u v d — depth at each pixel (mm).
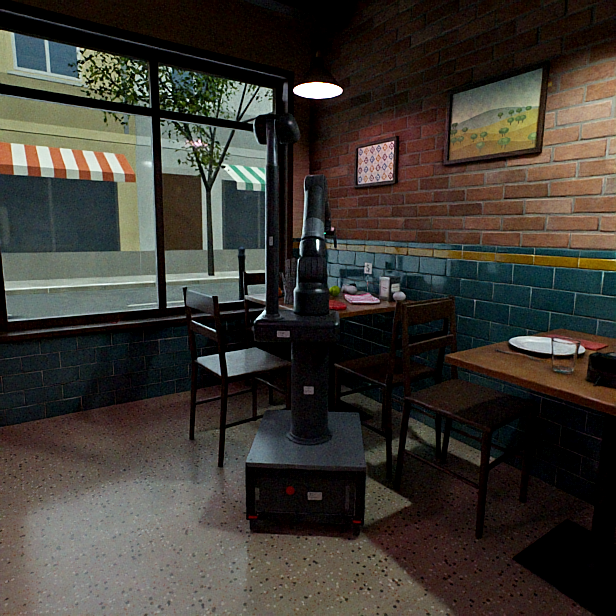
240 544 1647
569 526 1752
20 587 1440
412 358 2742
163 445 2393
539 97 1960
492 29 2136
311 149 3482
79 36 2608
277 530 1727
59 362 2704
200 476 2098
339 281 3306
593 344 1651
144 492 1963
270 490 1675
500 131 2128
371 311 2383
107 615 1338
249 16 3086
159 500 1907
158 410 2852
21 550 1602
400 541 1674
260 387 3299
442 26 2374
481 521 1681
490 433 1623
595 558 1501
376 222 2926
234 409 2889
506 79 2082
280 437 1862
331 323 1697
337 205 3261
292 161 3433
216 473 2127
